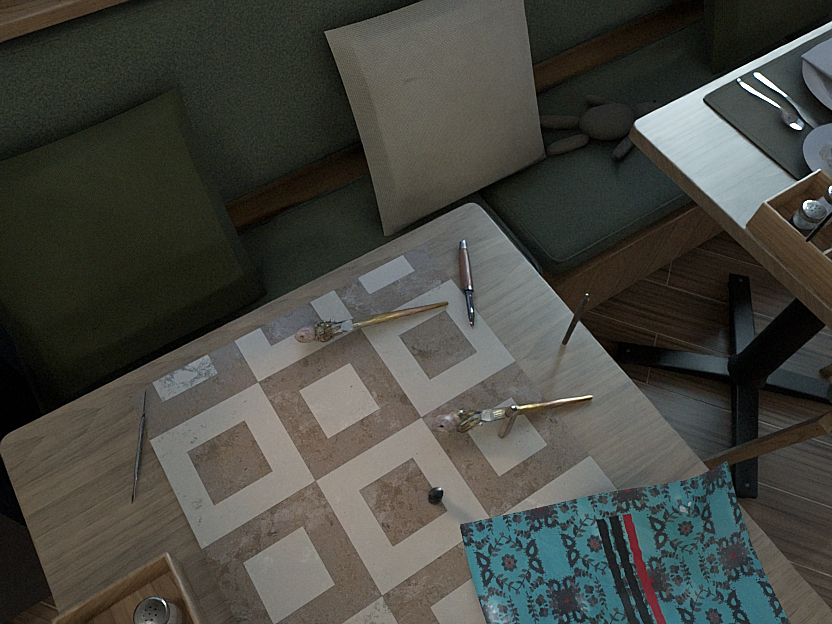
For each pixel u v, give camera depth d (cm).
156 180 105.5
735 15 153.9
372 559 77.9
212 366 88.9
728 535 78.8
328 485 81.8
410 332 92.4
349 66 117.1
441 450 84.4
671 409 169.8
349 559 77.8
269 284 129.3
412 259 98.2
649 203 143.6
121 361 115.3
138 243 107.0
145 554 77.7
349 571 77.1
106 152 101.6
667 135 112.3
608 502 80.0
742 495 157.4
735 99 116.5
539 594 76.6
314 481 82.0
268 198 149.1
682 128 113.2
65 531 78.7
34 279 102.3
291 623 74.3
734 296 182.3
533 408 86.3
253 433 84.7
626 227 141.3
